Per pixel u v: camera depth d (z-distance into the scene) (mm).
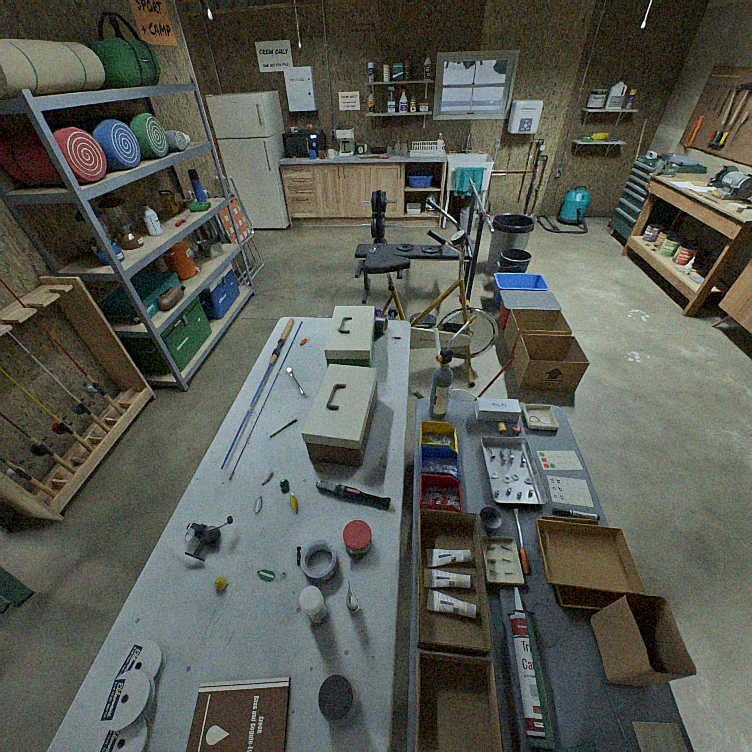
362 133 4779
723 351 2741
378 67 4275
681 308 3229
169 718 750
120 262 2068
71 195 1665
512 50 4023
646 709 732
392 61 4220
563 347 2578
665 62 3919
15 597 1517
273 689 770
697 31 3705
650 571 1582
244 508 1122
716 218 2769
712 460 2005
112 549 1744
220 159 5203
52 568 1679
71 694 1319
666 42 3805
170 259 2654
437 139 4728
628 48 3882
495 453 1244
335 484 1149
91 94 1692
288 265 4214
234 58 4361
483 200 4660
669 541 1678
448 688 773
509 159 4735
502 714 739
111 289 2421
